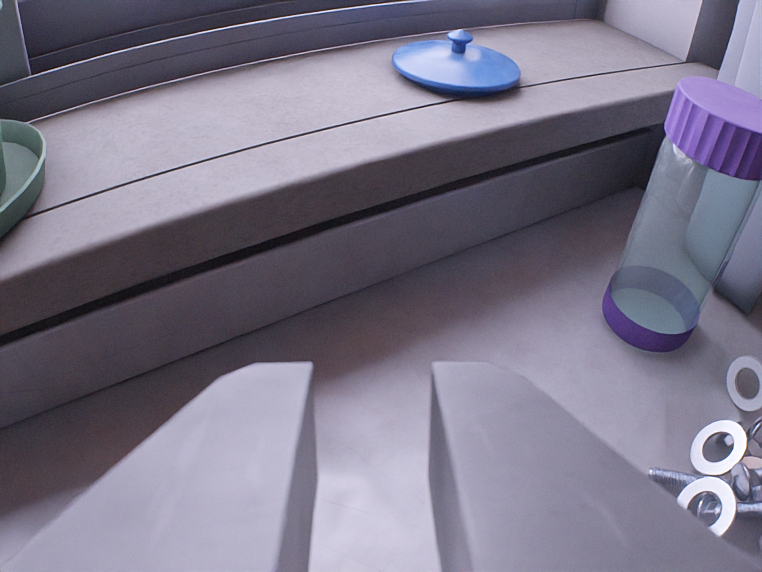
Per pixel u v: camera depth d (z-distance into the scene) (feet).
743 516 0.859
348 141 1.048
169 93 1.177
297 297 1.236
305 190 0.963
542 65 1.423
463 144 1.103
